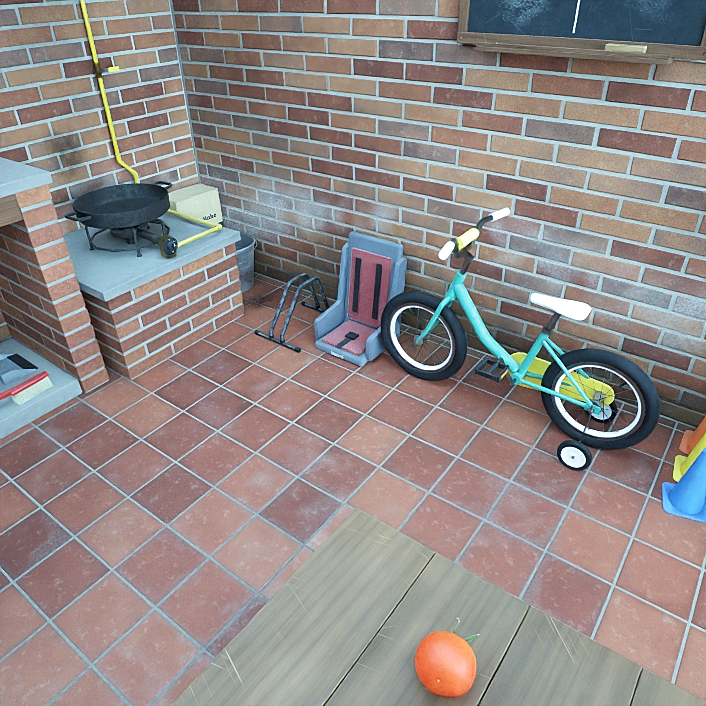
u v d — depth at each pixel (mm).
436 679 607
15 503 1846
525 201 2089
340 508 1817
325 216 2716
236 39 2532
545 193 2028
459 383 2349
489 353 2521
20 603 1546
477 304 2430
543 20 1755
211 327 2683
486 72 1951
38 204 1925
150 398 2298
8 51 2182
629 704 623
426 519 1773
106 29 2467
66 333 2171
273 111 2604
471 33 1897
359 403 2252
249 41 2496
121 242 2524
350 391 2317
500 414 2183
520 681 648
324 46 2283
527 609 723
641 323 2045
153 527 1761
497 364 1976
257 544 1705
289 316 2569
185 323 2542
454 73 2019
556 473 1923
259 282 3136
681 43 1572
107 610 1529
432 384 2346
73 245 2508
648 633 1449
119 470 1966
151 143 2834
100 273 2265
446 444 2051
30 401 2180
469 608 725
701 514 1758
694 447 1984
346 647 686
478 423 2142
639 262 1949
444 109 2106
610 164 1852
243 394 2311
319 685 649
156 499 1856
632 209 1877
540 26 1769
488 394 2286
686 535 1700
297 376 2407
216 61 2665
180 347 2564
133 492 1883
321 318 2544
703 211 1756
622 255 1968
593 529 1727
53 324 2180
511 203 2125
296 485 1899
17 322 2430
